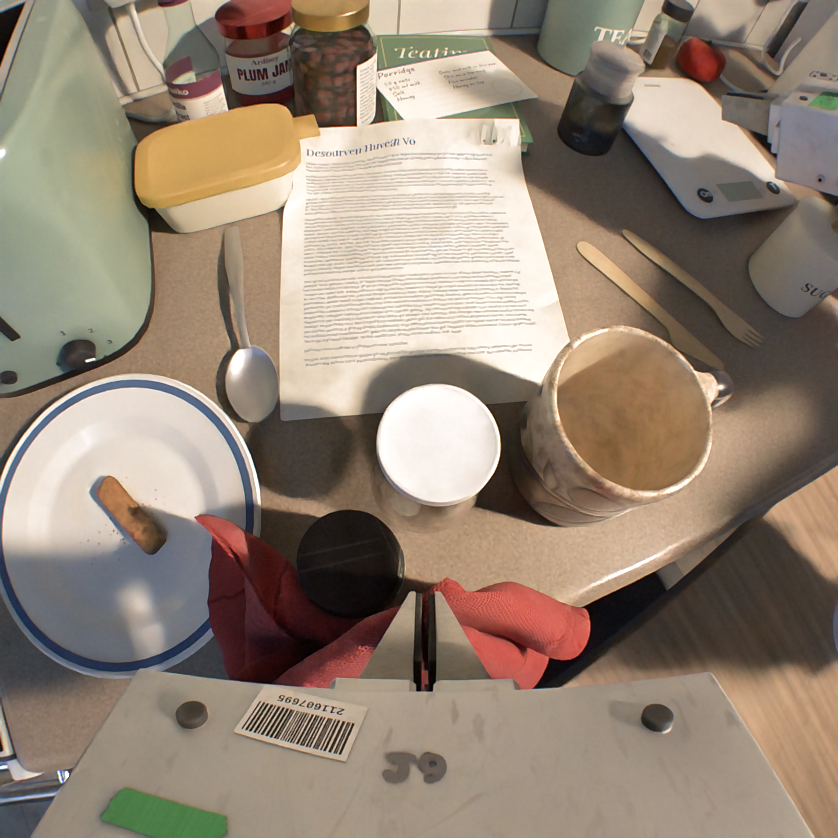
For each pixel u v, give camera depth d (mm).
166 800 63
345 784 70
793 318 415
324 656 188
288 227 395
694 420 266
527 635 215
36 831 52
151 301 350
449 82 455
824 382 394
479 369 366
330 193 412
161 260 379
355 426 344
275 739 78
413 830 62
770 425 373
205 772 70
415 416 259
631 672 467
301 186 406
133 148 365
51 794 357
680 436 280
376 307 376
